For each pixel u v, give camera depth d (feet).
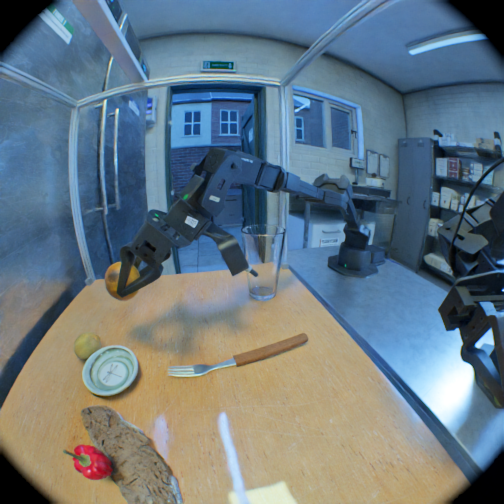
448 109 3.630
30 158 0.658
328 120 5.993
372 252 2.225
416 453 0.240
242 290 1.498
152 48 3.339
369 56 3.809
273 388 0.701
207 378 0.748
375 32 2.349
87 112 1.279
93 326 0.959
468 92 2.152
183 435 0.467
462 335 0.287
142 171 3.782
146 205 4.206
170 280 1.635
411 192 6.321
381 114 5.963
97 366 0.652
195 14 2.441
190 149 13.350
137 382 0.663
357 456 0.339
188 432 0.483
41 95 0.500
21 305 0.623
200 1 1.895
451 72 2.065
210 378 0.750
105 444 0.307
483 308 0.226
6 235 0.527
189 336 1.008
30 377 0.406
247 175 0.787
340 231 4.864
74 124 0.968
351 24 0.393
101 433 0.341
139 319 1.105
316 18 2.555
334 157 6.245
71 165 1.112
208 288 1.523
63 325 0.885
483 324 0.212
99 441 0.306
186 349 0.912
